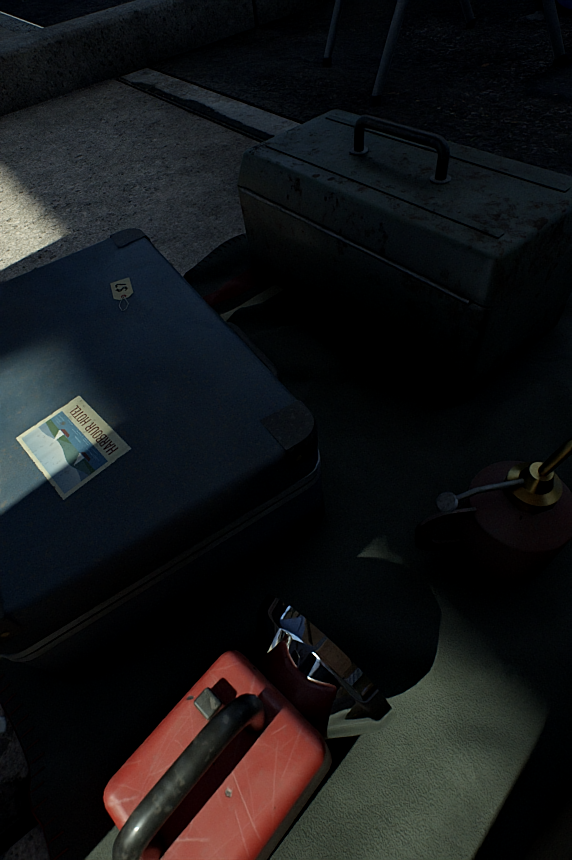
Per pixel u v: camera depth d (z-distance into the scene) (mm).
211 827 234
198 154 1035
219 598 421
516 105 988
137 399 386
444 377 515
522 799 313
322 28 1529
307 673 276
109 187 987
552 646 363
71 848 326
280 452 338
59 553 308
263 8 1623
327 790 329
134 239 545
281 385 377
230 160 995
